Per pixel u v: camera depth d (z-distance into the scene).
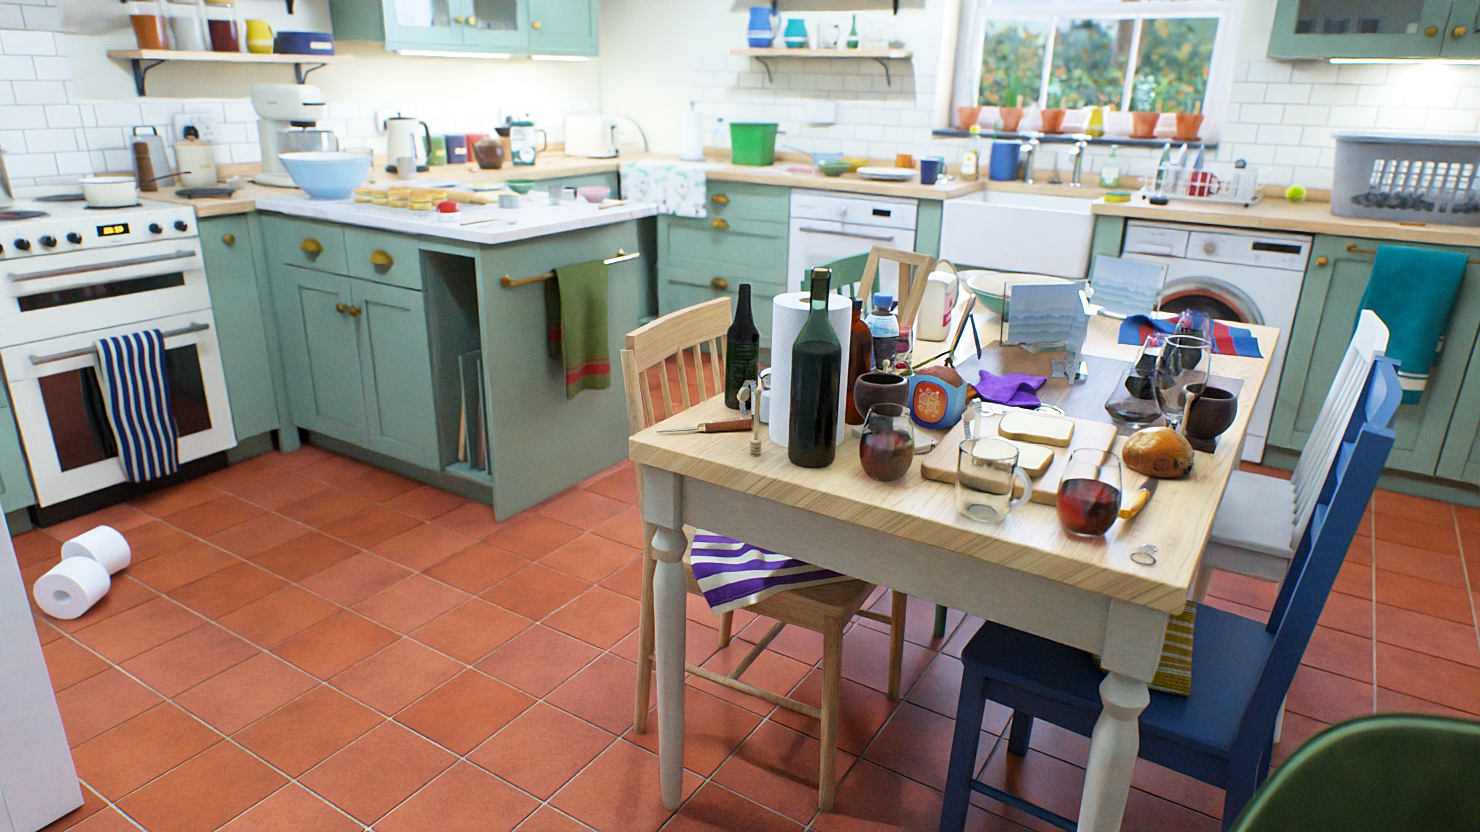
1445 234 2.946
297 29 3.747
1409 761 0.768
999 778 1.904
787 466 1.437
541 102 4.918
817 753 1.963
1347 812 0.780
